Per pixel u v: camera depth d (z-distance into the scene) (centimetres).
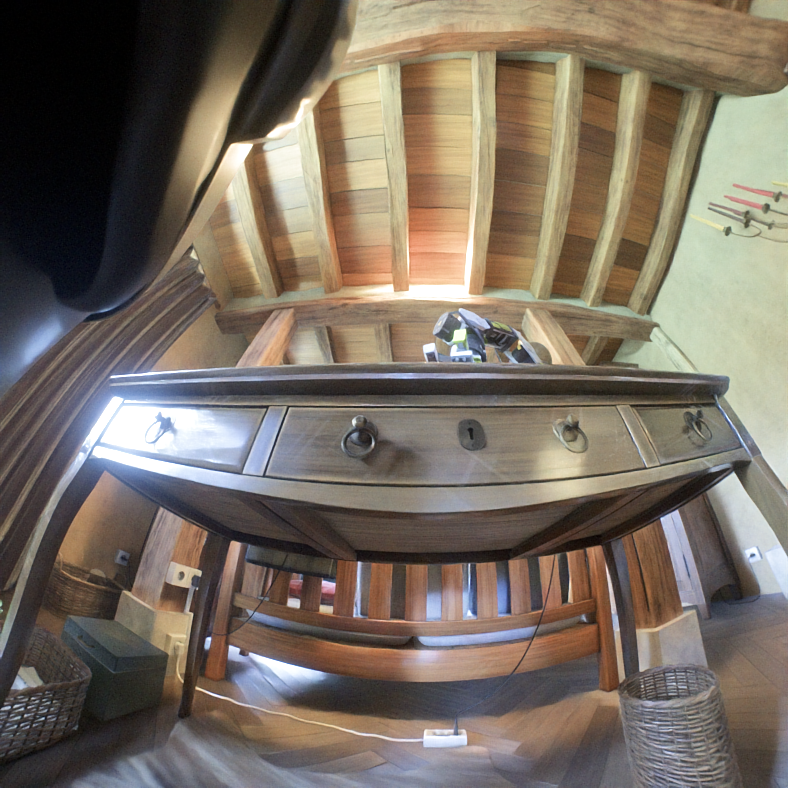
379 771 24.0
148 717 20.1
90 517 75.6
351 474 25.9
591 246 148.3
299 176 141.8
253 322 191.8
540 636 68.4
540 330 147.0
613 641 53.1
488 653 63.9
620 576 47.2
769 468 15.4
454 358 46.5
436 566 91.0
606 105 72.6
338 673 62.0
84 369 74.8
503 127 105.3
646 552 56.6
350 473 26.0
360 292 189.6
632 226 126.6
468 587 88.9
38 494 45.5
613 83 59.8
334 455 27.5
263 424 31.0
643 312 160.1
